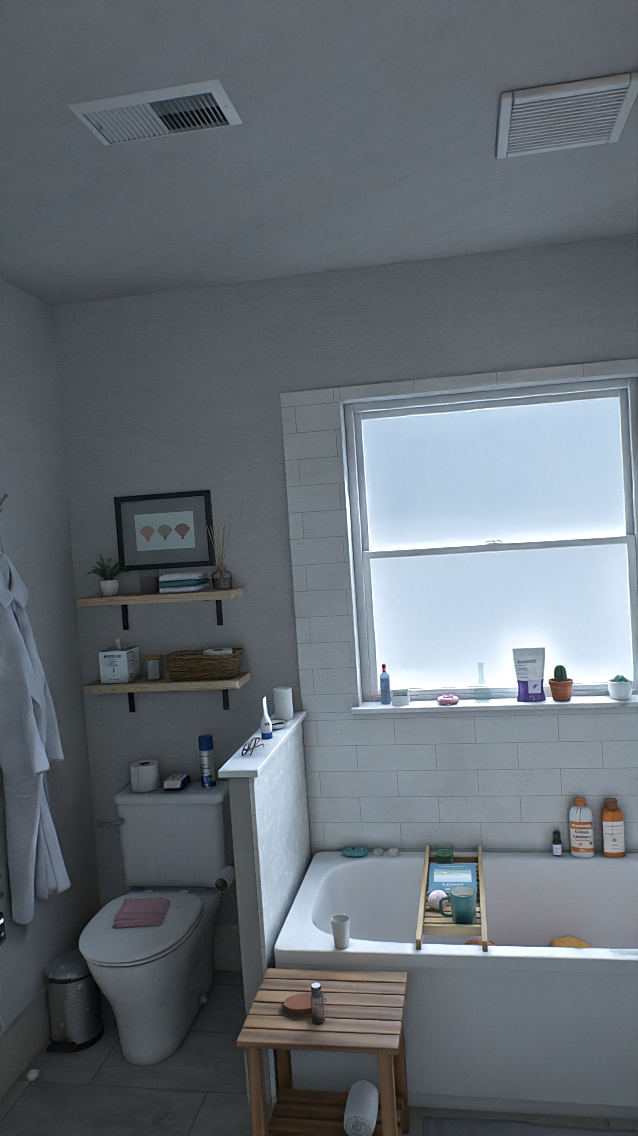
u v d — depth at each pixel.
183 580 3.115
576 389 3.073
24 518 3.029
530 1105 2.434
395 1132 2.086
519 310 3.014
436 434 3.206
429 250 2.960
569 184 2.447
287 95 1.841
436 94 1.879
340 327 3.132
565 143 2.126
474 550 3.178
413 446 3.224
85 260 2.825
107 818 3.423
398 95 1.872
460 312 3.051
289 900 2.850
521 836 3.111
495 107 1.957
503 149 2.135
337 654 3.194
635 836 3.037
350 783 3.215
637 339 2.948
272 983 2.392
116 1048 2.885
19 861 2.744
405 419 3.223
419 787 3.168
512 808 3.110
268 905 2.569
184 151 2.075
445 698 3.113
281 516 3.216
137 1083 2.691
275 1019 2.215
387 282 3.091
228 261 2.934
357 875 3.112
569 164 2.306
